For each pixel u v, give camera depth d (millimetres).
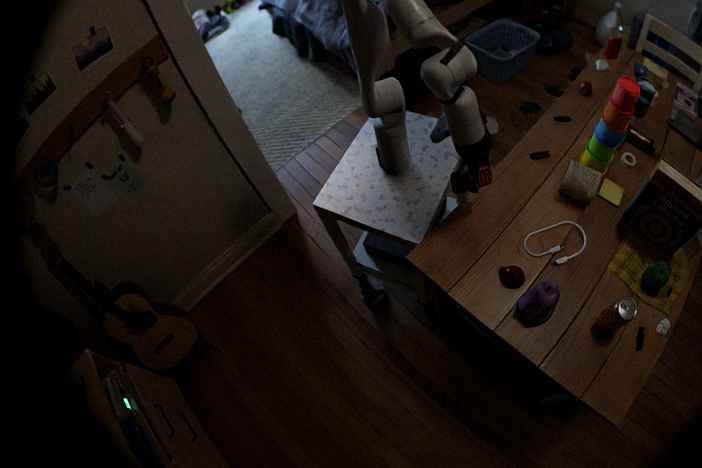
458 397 1301
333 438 1234
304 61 2756
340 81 2540
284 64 2774
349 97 2421
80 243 972
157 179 1179
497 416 1224
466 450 1151
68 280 963
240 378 1413
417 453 1169
